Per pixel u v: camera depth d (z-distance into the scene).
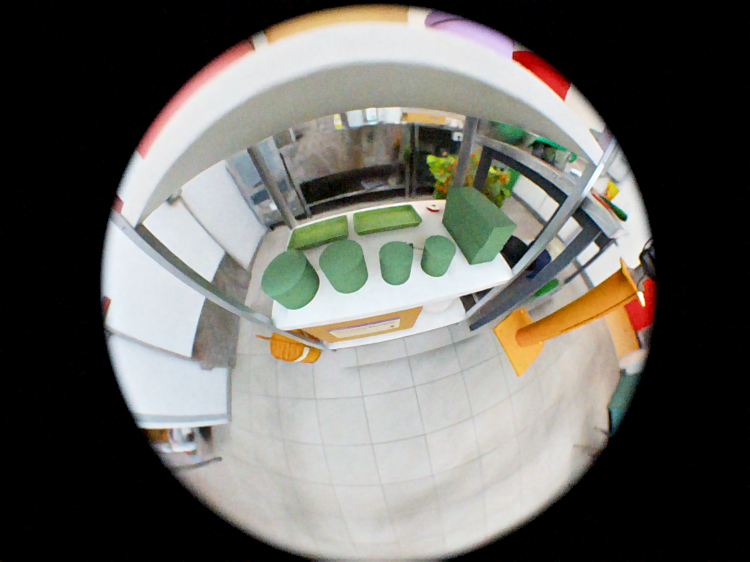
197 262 0.605
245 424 0.564
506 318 0.830
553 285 0.625
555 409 0.408
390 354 0.829
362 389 0.735
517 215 1.475
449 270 0.427
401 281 0.400
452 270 0.426
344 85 0.068
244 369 0.788
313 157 1.030
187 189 0.446
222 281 0.848
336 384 0.755
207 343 0.599
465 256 0.444
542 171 0.193
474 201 0.355
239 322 0.972
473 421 0.558
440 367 0.758
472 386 0.669
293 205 1.428
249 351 0.864
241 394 0.684
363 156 1.130
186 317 0.475
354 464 0.490
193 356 0.456
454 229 0.469
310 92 0.065
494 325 0.833
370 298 0.403
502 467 0.329
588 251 0.723
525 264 0.318
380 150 1.100
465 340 0.817
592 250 0.662
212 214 0.757
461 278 0.409
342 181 1.711
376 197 1.737
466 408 0.608
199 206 0.602
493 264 0.425
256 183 1.056
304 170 1.113
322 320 0.381
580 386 0.392
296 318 0.388
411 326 0.740
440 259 0.351
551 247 0.637
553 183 0.178
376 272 0.444
